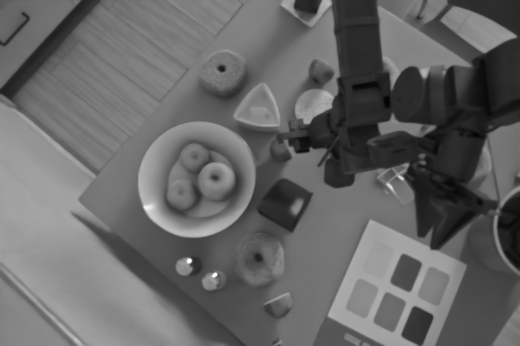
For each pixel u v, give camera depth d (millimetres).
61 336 409
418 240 857
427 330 815
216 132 882
